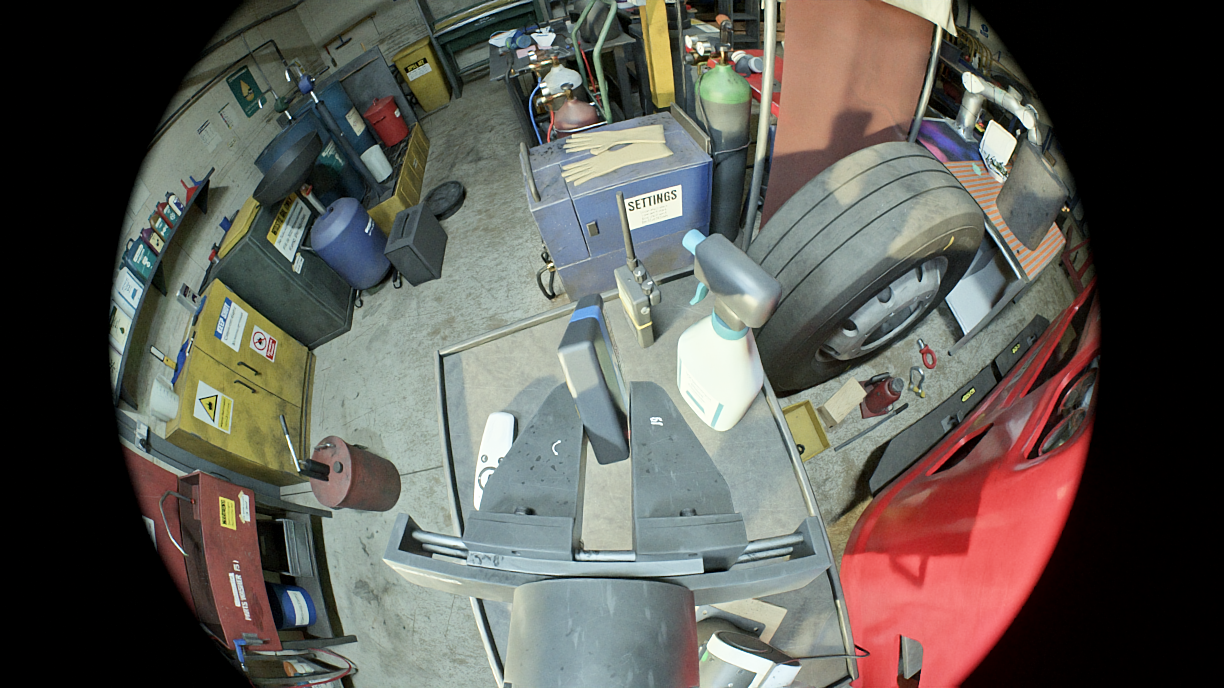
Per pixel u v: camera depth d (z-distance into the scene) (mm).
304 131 1519
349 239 1657
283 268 1439
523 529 101
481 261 2039
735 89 932
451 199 2241
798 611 314
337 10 2078
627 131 1188
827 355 1165
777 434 427
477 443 490
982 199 834
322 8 1914
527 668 62
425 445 1576
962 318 1135
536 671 61
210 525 620
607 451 149
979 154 962
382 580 1273
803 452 1276
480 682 1004
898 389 1078
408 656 1068
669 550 95
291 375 1669
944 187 555
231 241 1152
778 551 108
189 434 767
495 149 2628
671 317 529
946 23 312
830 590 316
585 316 170
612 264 1393
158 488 506
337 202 1651
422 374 1759
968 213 526
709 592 92
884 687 342
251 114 1560
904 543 506
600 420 145
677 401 472
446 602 1210
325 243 1568
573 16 1370
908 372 1315
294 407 1622
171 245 901
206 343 1004
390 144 2563
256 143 1722
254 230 1201
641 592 78
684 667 64
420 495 1463
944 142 1016
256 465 1201
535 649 66
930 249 594
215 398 1005
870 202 627
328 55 2576
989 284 1158
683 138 1133
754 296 221
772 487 398
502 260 2009
